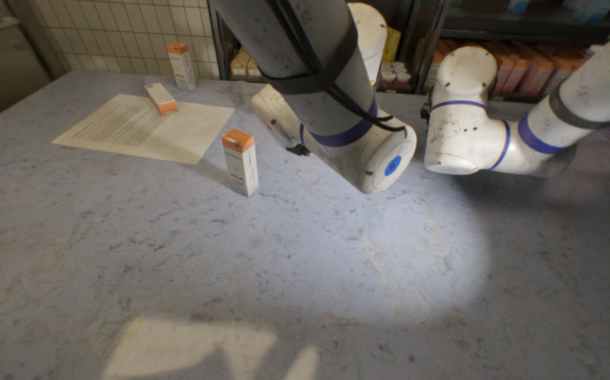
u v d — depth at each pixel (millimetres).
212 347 426
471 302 493
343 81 241
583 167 784
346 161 338
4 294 470
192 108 923
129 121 853
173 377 397
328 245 565
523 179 736
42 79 1225
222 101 965
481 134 519
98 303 466
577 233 614
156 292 483
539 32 1117
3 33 1060
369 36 403
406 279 519
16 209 598
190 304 471
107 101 933
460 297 499
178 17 1133
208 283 498
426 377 410
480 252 569
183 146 776
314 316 465
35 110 876
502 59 1231
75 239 551
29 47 1160
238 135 566
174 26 1157
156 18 1140
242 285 498
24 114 858
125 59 1264
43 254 525
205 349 424
